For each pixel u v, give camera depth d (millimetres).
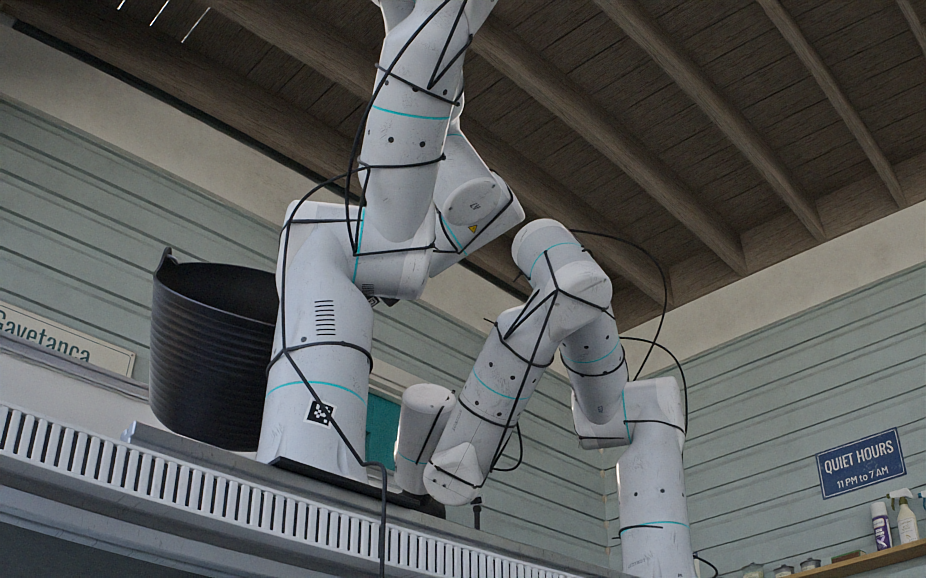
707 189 3248
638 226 3482
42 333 1834
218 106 2404
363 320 941
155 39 2239
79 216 2016
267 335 1067
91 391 1859
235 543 714
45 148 1952
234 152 2529
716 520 3271
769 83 2670
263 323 1052
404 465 1464
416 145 913
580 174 3161
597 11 2383
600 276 1119
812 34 2430
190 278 1242
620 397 1453
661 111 2828
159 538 642
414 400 1400
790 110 2794
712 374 3475
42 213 1914
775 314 3300
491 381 1220
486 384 1226
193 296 1259
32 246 1871
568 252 1139
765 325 3323
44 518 563
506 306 3508
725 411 3375
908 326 2874
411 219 974
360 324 933
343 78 2343
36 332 1819
